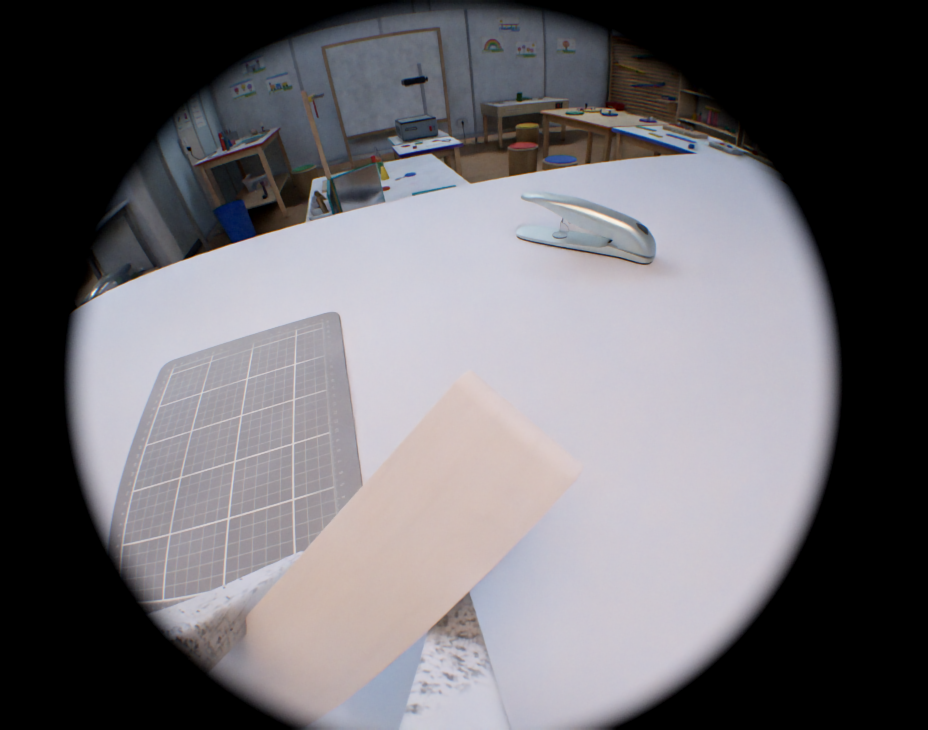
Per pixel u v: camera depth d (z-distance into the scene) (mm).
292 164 4174
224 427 283
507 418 79
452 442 81
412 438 83
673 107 3422
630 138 2125
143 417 303
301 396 299
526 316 348
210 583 192
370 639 78
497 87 4156
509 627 168
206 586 190
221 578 194
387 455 250
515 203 572
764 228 449
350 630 79
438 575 77
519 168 3018
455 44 3669
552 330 328
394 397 290
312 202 1450
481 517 77
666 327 314
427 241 499
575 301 357
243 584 94
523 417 81
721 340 294
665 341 301
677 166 676
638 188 584
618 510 204
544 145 3168
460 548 77
